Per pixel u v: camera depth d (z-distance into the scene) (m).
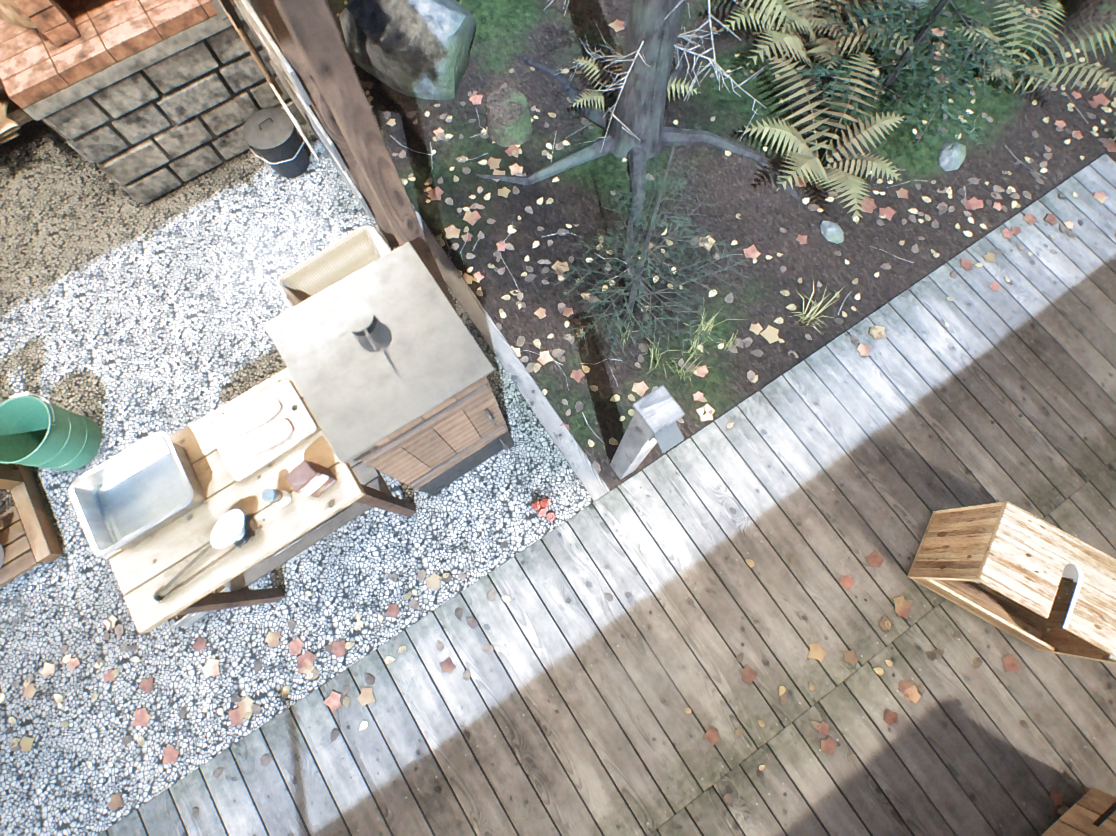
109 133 2.489
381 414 1.430
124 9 2.268
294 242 2.801
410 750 2.152
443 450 1.855
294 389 1.735
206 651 2.263
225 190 2.896
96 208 2.879
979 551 1.973
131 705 2.208
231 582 2.050
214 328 2.673
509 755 2.143
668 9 2.095
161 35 2.276
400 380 1.455
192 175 2.888
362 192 2.381
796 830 2.058
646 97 2.491
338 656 2.248
